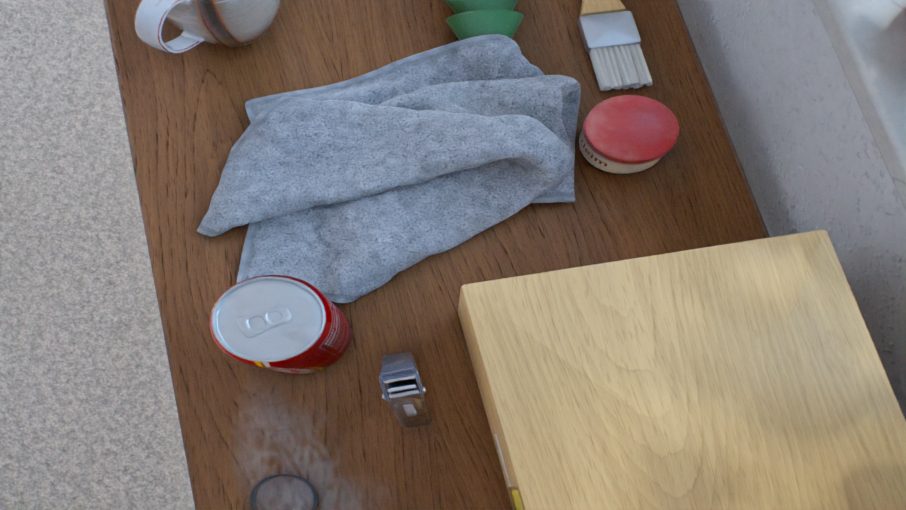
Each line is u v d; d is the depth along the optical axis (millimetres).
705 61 733
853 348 473
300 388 598
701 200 638
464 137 589
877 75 493
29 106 1369
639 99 615
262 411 593
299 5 684
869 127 502
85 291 1283
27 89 1377
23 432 1225
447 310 614
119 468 1211
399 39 675
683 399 465
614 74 655
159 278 620
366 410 594
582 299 480
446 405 595
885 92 490
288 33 677
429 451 586
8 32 1406
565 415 462
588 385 467
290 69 668
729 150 650
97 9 1419
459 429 591
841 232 584
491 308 479
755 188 701
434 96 629
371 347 606
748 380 468
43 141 1352
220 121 655
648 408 464
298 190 611
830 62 542
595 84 665
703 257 488
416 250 604
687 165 646
